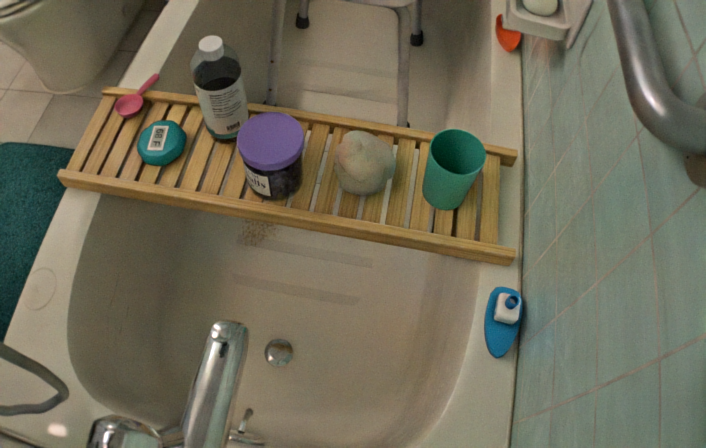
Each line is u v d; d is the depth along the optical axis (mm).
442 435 659
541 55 831
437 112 1321
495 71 962
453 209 789
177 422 767
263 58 1386
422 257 1132
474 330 730
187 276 1090
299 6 1488
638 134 446
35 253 1162
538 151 782
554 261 634
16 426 624
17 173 1265
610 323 447
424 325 1038
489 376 697
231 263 1114
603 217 505
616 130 498
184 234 1125
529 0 671
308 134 1278
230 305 1070
